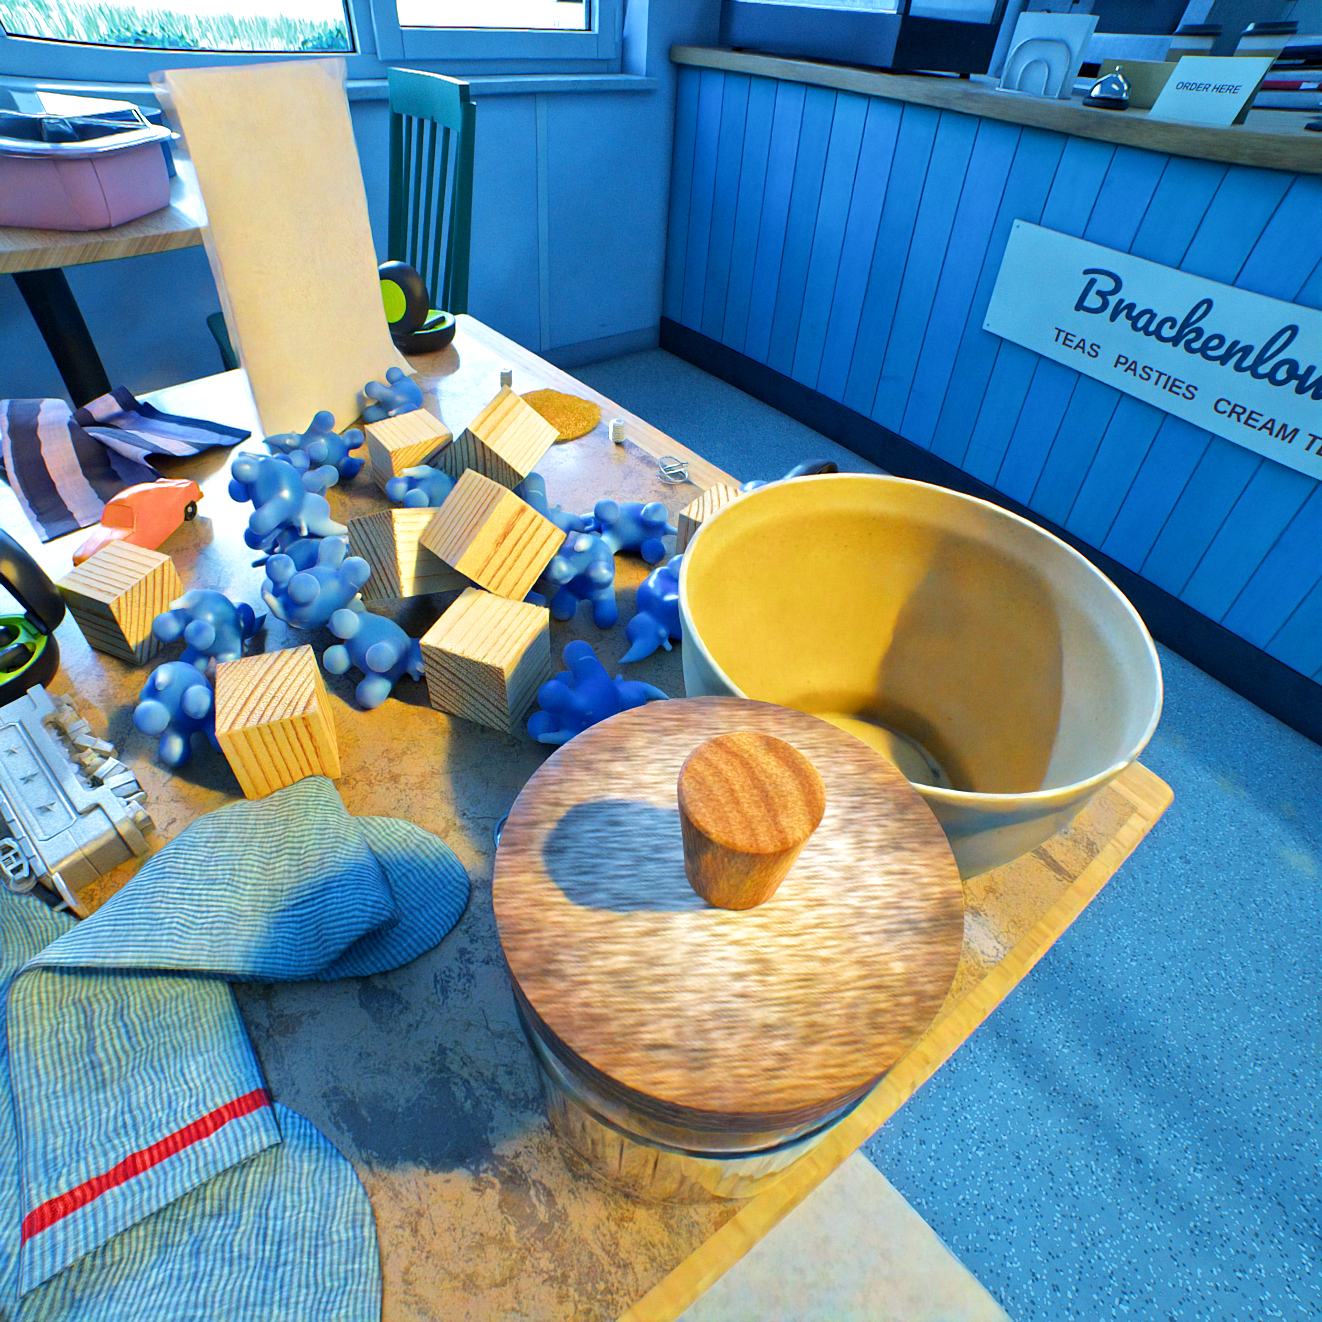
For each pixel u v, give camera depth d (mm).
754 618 321
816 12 1630
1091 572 268
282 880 264
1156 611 1571
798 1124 138
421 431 447
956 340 1703
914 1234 434
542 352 2302
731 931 151
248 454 355
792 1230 435
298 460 440
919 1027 137
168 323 1610
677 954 147
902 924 152
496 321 2146
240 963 238
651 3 1822
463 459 403
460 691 329
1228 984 1026
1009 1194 829
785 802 138
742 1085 129
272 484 348
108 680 345
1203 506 1408
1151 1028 977
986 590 310
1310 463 1224
